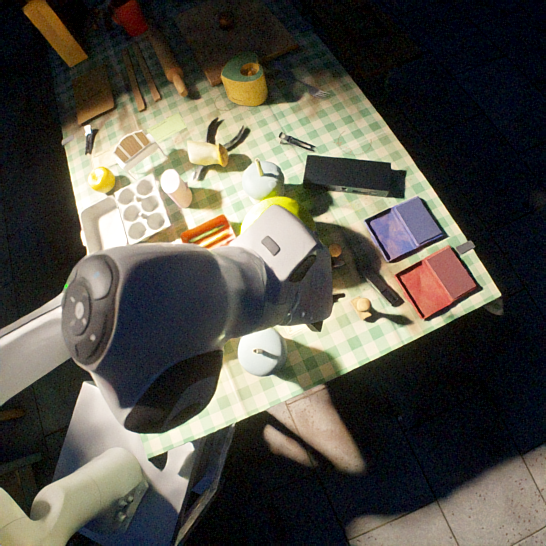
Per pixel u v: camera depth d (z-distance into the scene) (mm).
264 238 264
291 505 1140
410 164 651
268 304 256
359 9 1126
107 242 691
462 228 1326
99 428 756
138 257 177
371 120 689
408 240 608
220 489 1130
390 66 1056
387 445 1154
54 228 1593
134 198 657
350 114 700
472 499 1066
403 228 610
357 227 630
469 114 1463
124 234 690
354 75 1195
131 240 648
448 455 1117
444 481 1096
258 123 723
